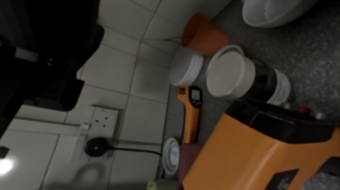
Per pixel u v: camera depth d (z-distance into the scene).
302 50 0.180
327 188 0.134
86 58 0.151
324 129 0.063
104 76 0.441
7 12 0.062
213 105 0.303
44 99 0.084
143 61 0.519
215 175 0.070
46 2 0.061
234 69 0.150
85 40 0.093
